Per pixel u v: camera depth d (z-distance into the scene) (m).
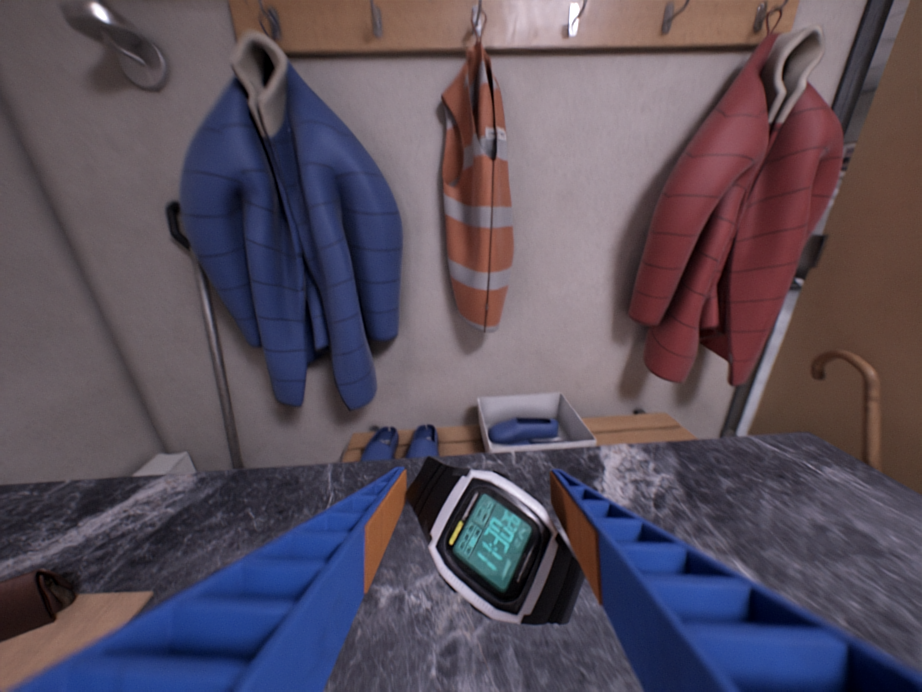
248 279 0.791
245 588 0.068
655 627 0.056
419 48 0.742
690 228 0.756
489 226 0.755
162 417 1.082
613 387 1.145
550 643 0.312
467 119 0.767
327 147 0.667
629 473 0.514
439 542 0.104
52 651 0.318
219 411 1.086
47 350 0.808
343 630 0.072
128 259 0.892
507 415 1.075
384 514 0.102
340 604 0.070
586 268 0.979
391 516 0.110
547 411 1.079
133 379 1.025
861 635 0.309
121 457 0.977
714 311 0.918
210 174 0.645
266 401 1.083
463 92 0.744
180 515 0.469
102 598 0.362
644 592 0.060
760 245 0.829
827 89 0.840
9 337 0.738
